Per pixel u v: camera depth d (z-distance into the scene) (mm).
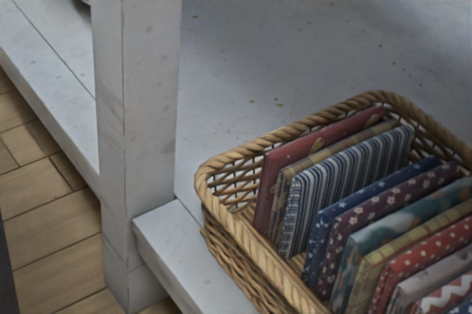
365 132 741
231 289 750
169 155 786
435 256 632
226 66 1004
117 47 671
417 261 621
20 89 1051
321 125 812
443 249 632
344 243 668
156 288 932
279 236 767
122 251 864
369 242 646
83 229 1039
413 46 1032
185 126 921
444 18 1079
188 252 784
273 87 972
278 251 764
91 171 881
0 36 1056
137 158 762
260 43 1040
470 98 954
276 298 685
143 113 726
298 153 724
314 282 734
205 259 777
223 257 756
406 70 995
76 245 1020
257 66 1004
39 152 1148
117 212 831
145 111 726
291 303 640
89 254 1009
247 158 778
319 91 966
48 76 992
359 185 742
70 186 1098
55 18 1086
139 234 812
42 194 1086
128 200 796
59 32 1062
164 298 958
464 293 607
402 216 659
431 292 624
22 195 1085
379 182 694
